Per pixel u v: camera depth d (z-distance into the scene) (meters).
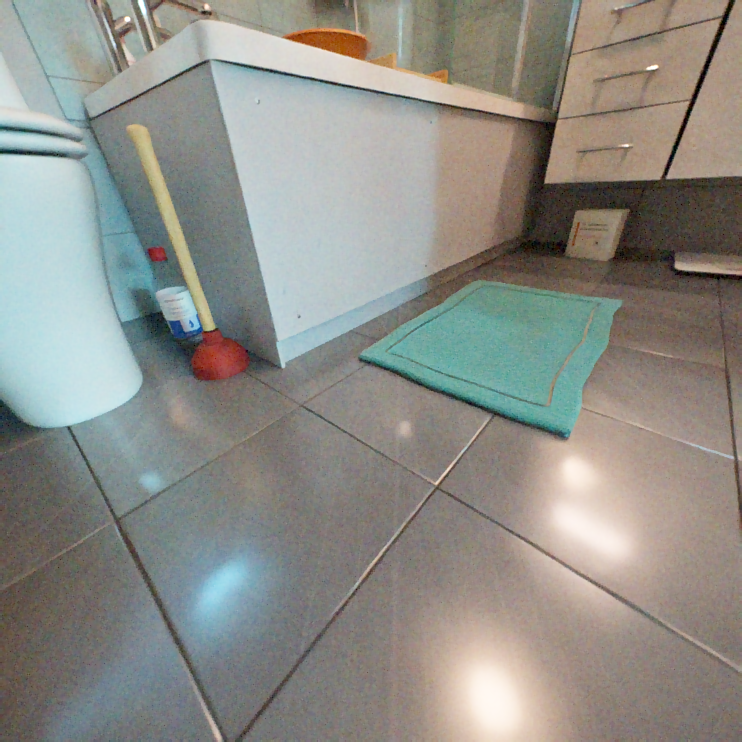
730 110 0.947
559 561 0.353
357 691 0.272
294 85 0.554
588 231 1.379
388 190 0.804
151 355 0.824
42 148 0.416
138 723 0.264
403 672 0.280
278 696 0.272
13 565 0.379
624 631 0.298
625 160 1.127
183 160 0.622
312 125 0.600
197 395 0.658
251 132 0.524
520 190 1.437
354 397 0.626
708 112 0.973
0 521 0.431
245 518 0.414
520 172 1.377
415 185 0.877
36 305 0.484
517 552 0.361
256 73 0.505
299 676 0.281
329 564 0.360
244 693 0.275
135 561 0.376
